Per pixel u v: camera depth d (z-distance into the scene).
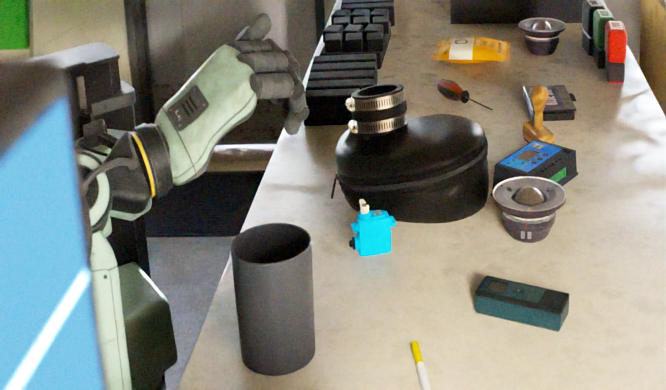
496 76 1.757
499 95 1.668
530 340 1.010
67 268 0.280
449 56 1.806
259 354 0.977
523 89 1.689
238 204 4.101
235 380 0.981
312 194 1.361
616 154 1.419
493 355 0.991
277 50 1.073
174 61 4.570
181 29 4.517
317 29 4.284
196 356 1.023
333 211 1.310
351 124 1.314
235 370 0.997
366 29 1.870
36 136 0.259
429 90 1.710
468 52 1.802
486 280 1.073
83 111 1.350
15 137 0.248
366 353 1.010
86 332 0.295
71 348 0.283
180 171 0.996
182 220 3.994
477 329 1.036
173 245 3.817
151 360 1.301
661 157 1.400
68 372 0.280
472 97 1.667
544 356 0.982
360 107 1.301
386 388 0.955
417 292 1.112
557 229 1.224
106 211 0.962
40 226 0.261
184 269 3.640
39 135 0.261
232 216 3.998
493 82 1.729
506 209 1.173
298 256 0.952
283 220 1.295
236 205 4.088
